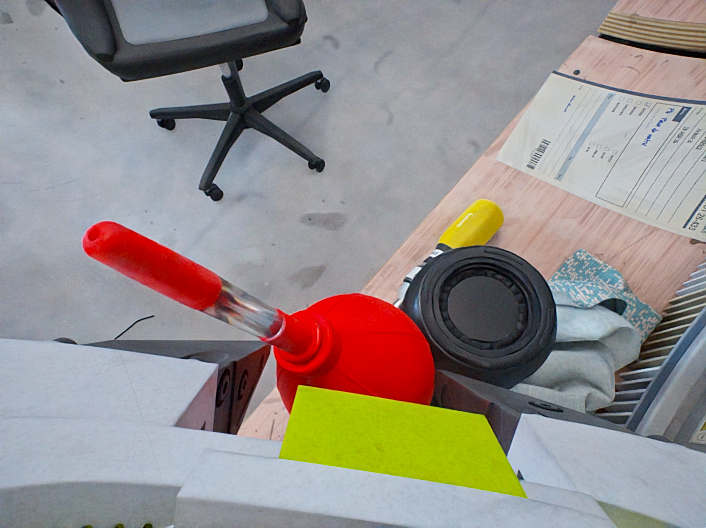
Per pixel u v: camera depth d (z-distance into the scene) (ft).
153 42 3.055
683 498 0.222
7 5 5.558
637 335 1.050
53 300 4.163
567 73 1.540
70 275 4.262
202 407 0.235
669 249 1.260
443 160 4.619
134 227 4.454
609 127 1.439
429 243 1.304
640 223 1.297
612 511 0.203
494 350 0.595
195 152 4.812
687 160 1.369
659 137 1.409
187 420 0.212
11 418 0.184
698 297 1.096
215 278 0.227
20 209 4.573
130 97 5.157
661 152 1.387
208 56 3.128
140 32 3.051
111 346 0.282
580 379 1.056
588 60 1.553
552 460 0.224
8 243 4.420
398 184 4.526
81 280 4.236
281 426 1.111
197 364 0.249
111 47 3.007
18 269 4.305
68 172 4.752
